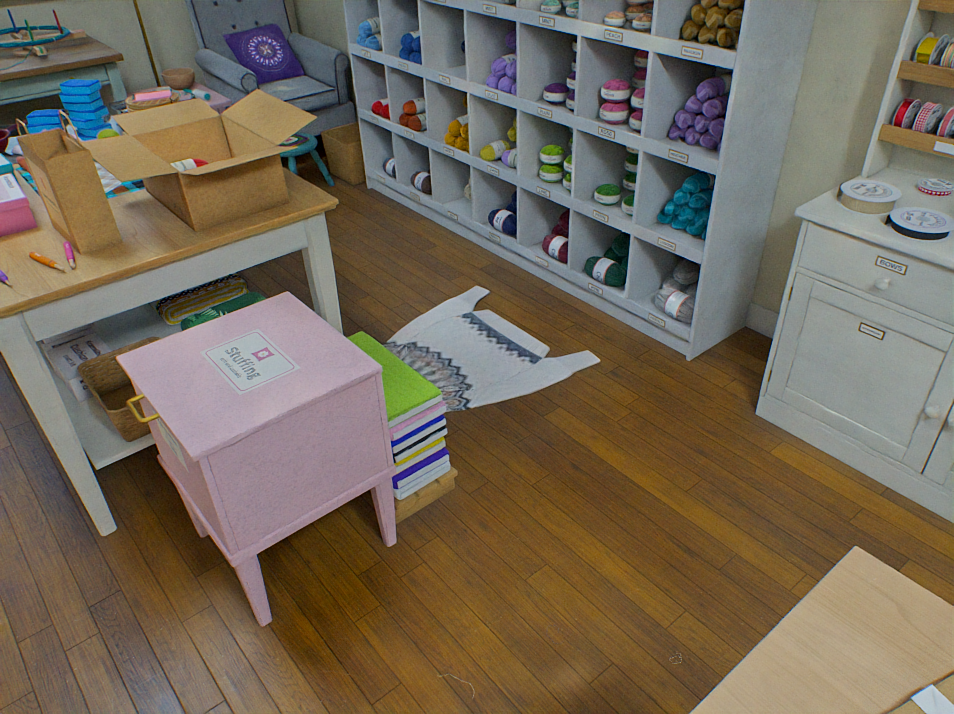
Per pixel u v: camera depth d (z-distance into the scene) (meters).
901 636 0.801
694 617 1.852
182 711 1.692
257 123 2.079
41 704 1.717
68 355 2.284
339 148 4.059
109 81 3.623
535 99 2.925
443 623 1.855
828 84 2.301
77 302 1.777
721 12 2.201
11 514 2.196
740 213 2.485
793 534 2.057
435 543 2.062
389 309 3.068
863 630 0.808
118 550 2.074
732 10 2.225
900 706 0.727
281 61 4.328
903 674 0.766
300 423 1.627
